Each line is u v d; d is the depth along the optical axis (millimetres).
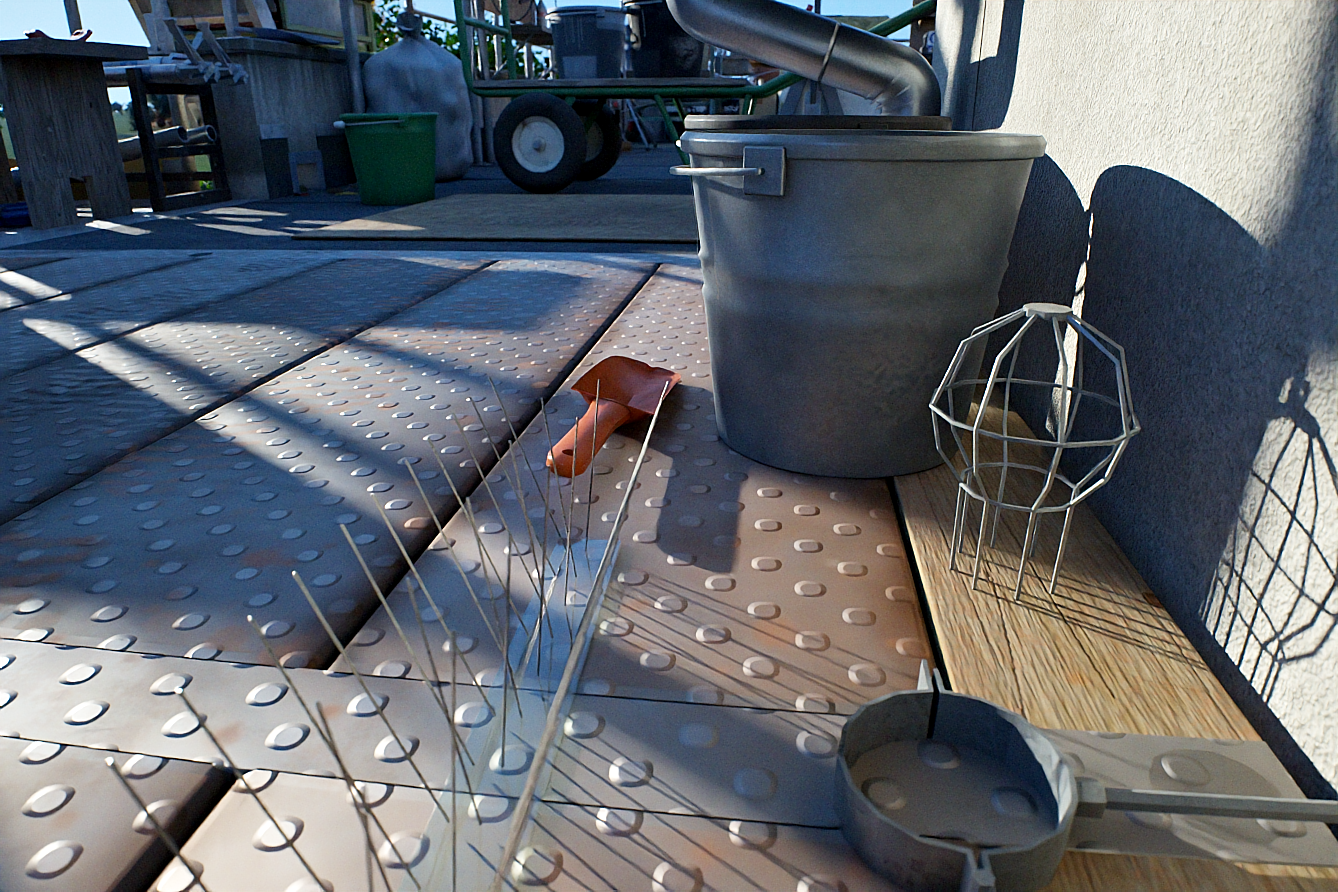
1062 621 432
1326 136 350
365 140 2397
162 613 439
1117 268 577
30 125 2011
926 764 336
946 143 487
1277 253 386
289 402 766
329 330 1025
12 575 474
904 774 331
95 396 787
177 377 844
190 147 2520
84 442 674
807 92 4125
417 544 517
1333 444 340
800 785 326
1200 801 295
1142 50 544
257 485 593
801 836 303
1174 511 480
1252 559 397
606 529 530
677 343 957
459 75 3266
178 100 2691
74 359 912
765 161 510
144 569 482
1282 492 375
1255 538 395
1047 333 726
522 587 465
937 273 534
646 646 413
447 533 525
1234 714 362
